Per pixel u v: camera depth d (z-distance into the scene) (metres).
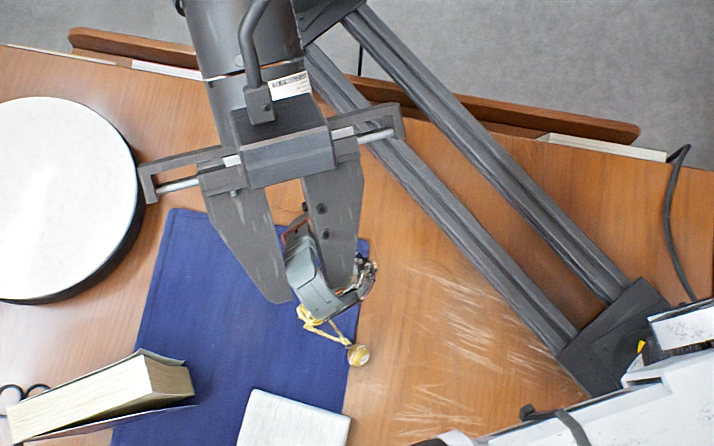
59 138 0.775
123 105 0.835
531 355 0.766
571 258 0.767
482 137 0.799
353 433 0.742
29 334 0.764
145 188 0.388
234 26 0.369
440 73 1.815
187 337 0.762
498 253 0.764
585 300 0.783
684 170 0.824
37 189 0.760
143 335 0.762
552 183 0.818
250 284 0.778
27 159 0.768
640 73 1.824
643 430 0.295
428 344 0.767
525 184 0.786
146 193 0.389
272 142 0.317
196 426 0.738
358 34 0.841
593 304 0.782
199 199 0.806
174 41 1.827
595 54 1.836
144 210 0.791
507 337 0.771
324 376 0.753
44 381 0.752
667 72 1.825
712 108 1.801
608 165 0.825
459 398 0.753
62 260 0.740
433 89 0.816
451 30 1.848
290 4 0.390
